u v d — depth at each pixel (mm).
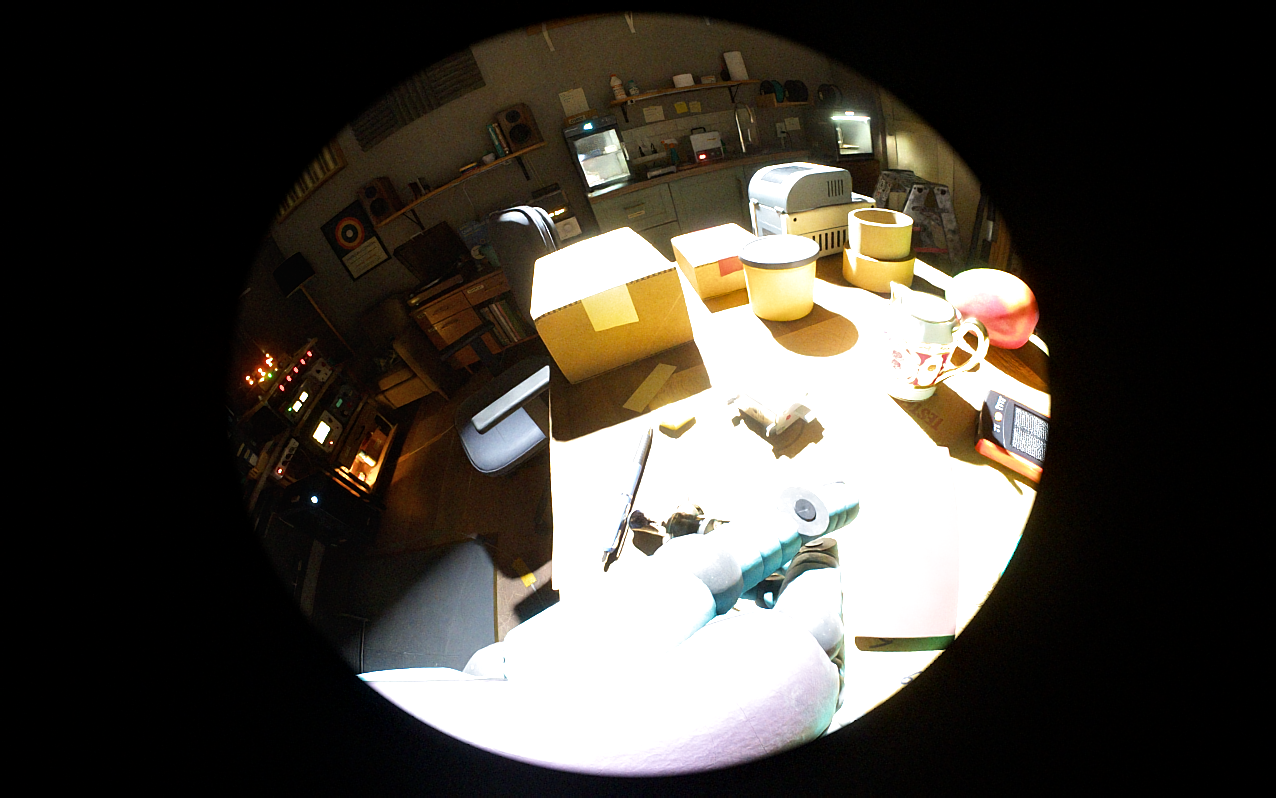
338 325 2094
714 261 419
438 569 1167
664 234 1727
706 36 1242
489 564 1143
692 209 1649
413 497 1526
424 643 911
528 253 767
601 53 1288
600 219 1602
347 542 1309
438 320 1881
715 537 72
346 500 1282
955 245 1127
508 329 2065
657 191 1548
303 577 1112
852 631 143
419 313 1816
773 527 74
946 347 191
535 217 686
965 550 144
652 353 392
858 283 383
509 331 2077
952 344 189
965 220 1246
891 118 1307
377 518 1440
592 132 1407
